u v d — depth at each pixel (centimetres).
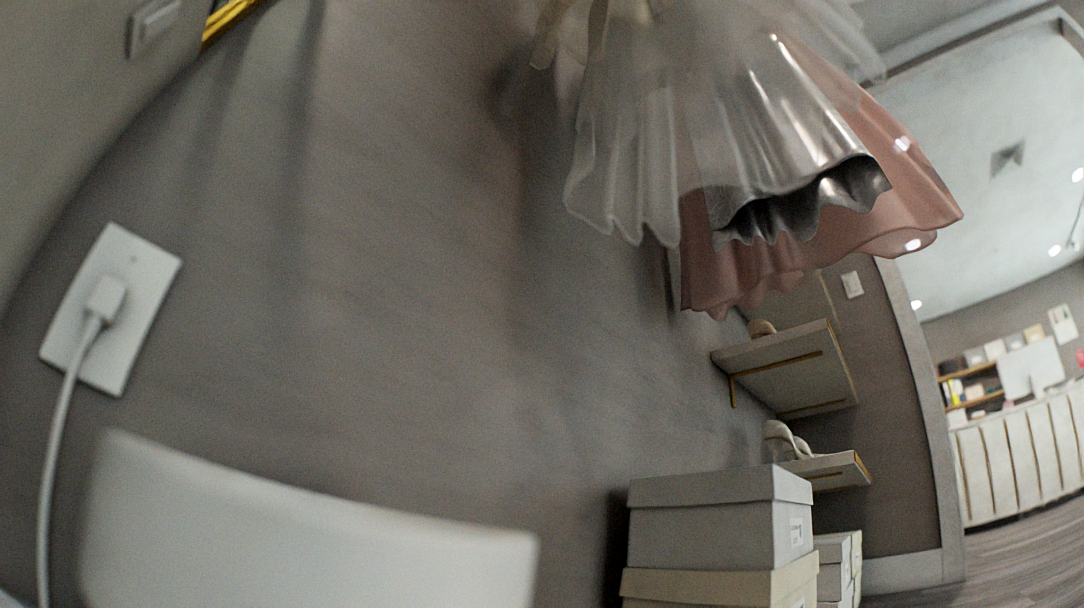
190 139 28.2
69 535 13.8
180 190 26.8
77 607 11.8
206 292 26.9
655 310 81.8
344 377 33.7
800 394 114.5
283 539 8.7
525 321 53.0
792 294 119.4
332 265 36.1
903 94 152.5
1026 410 152.4
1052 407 135.9
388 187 43.6
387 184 43.6
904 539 91.1
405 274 41.9
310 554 8.9
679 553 42.3
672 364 80.2
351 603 8.8
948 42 129.9
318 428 30.5
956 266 287.5
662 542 44.5
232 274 28.9
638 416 65.3
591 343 62.0
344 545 9.5
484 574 12.2
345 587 8.9
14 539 10.0
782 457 126.6
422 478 35.8
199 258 27.1
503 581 12.9
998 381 281.5
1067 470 110.3
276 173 34.1
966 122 170.3
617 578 49.5
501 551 13.2
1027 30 88.8
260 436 26.9
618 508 54.4
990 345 289.4
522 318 52.7
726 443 90.1
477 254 50.5
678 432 73.7
